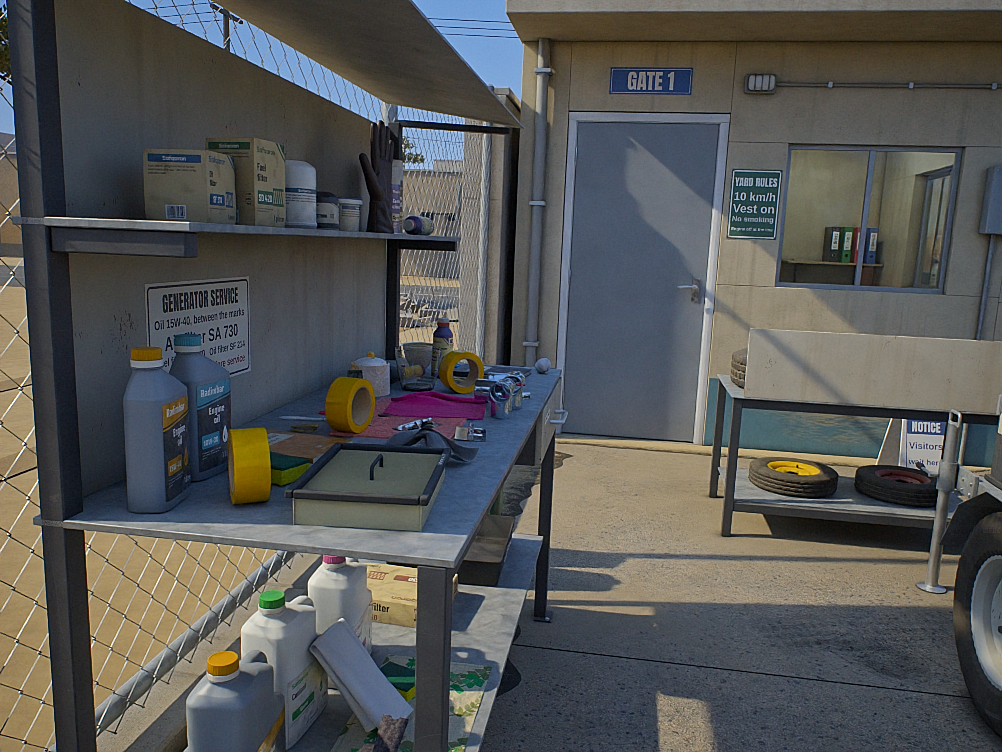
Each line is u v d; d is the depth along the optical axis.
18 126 0.990
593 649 2.480
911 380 3.266
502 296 5.168
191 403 1.235
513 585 2.225
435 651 1.020
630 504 3.892
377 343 2.512
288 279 1.823
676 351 5.074
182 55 1.345
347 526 1.092
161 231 0.990
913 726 2.139
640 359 5.119
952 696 2.294
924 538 3.581
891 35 4.433
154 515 1.108
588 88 4.866
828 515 3.418
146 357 1.080
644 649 2.492
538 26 4.534
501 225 4.945
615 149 4.926
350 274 2.227
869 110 4.638
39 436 1.060
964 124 4.571
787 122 4.719
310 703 1.535
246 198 1.251
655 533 3.510
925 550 3.434
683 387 5.105
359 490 1.125
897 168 6.675
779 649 2.526
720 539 3.468
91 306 1.158
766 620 2.722
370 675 1.553
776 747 2.025
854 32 4.402
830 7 4.043
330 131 2.014
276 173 1.299
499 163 4.880
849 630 2.673
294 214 1.482
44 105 0.990
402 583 2.068
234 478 1.117
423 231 2.384
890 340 3.252
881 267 6.926
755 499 3.516
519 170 5.015
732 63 4.713
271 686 1.303
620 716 2.132
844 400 3.321
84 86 1.113
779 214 4.813
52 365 1.039
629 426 5.204
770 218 4.822
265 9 1.458
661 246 4.980
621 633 2.590
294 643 1.452
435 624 1.014
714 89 4.753
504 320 5.321
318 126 1.936
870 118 4.644
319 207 1.722
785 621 2.720
